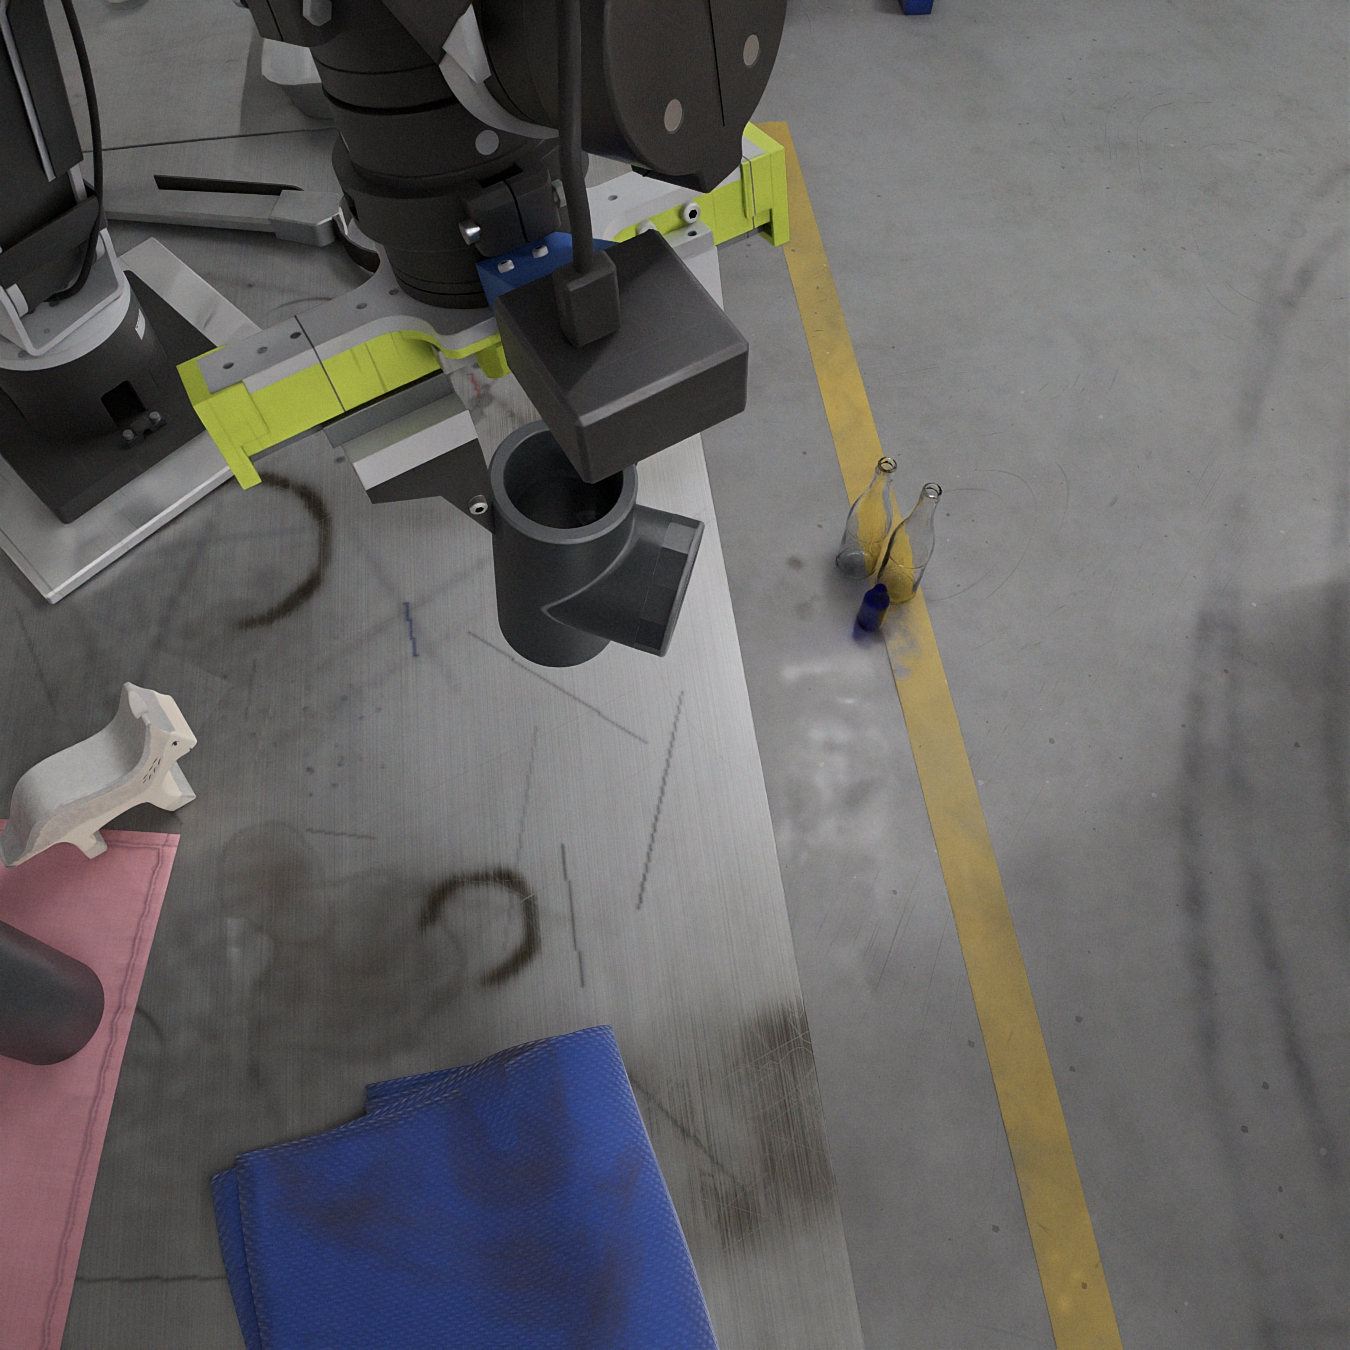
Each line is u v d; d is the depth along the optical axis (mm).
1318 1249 1239
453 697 600
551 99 210
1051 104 2219
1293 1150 1291
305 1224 471
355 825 564
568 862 557
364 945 536
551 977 530
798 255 1986
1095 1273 1227
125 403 661
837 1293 468
